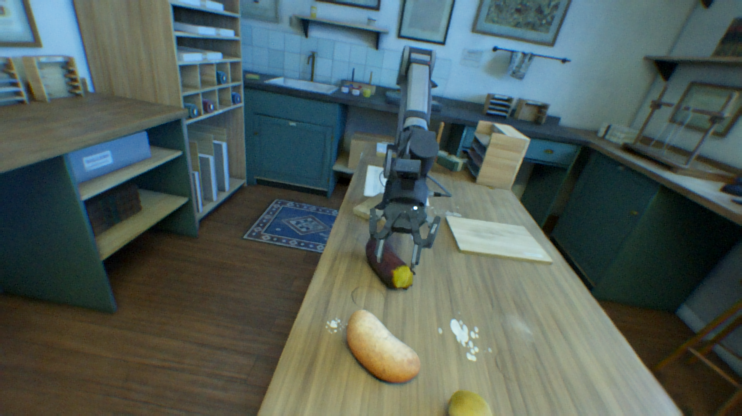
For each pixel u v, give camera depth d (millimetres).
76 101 1526
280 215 2499
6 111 1266
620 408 487
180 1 1646
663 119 2550
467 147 2601
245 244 2112
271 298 1726
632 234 1920
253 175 2856
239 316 1588
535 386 499
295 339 508
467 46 2728
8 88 1315
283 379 447
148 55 1671
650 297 2117
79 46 1673
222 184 2519
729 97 1653
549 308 670
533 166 3152
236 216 2399
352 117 3106
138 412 1147
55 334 1359
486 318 616
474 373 503
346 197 996
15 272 1429
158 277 1736
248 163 2806
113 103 1590
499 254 809
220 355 1389
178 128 1748
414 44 2761
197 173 2106
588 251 2270
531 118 2872
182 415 1160
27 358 1254
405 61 793
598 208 2248
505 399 471
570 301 702
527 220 1049
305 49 2858
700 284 2048
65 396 1157
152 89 1753
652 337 1911
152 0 1549
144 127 1435
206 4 1852
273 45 2869
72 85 1588
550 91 2826
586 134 2683
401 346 456
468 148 2576
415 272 710
